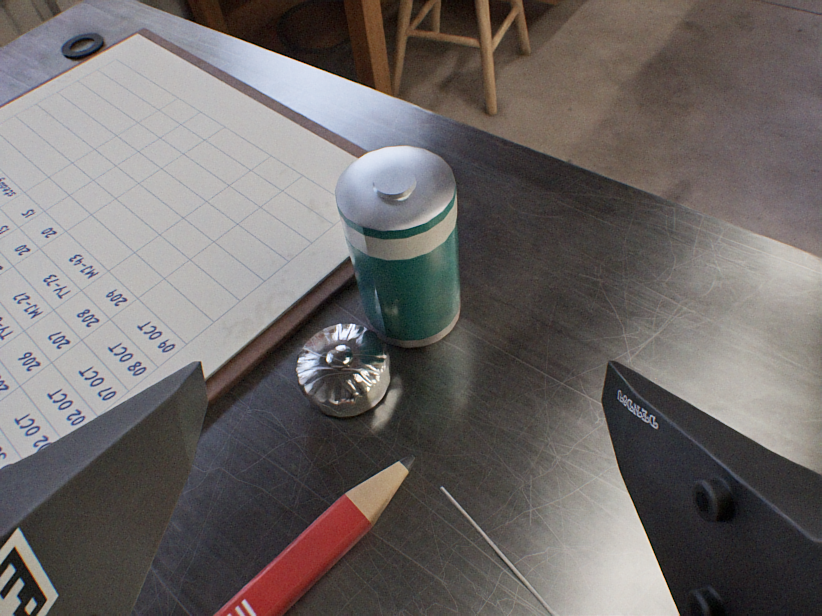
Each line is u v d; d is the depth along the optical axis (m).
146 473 0.102
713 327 0.203
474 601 0.161
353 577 0.167
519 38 1.809
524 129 1.653
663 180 1.493
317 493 0.182
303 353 0.197
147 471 0.102
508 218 0.241
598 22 1.929
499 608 0.160
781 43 1.778
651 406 0.104
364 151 0.267
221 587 0.169
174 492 0.112
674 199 1.453
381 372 0.191
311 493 0.182
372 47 1.204
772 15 1.866
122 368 0.208
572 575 0.163
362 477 0.184
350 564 0.169
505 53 1.874
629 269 0.221
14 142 0.291
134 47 0.333
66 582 0.084
